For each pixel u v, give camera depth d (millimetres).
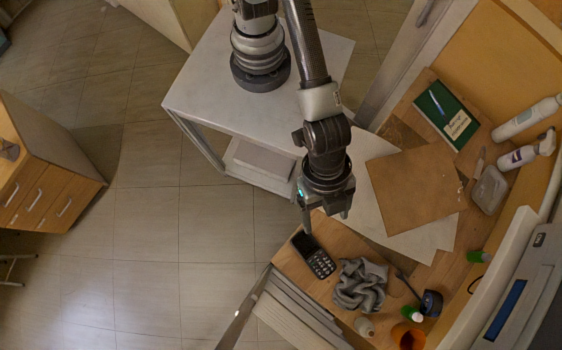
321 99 286
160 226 1565
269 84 731
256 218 1574
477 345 231
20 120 1092
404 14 1945
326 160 334
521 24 521
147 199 1605
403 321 648
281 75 731
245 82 728
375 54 1839
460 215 713
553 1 405
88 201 1508
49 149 1189
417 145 763
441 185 728
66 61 1894
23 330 1372
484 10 577
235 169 1489
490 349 211
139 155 1674
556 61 508
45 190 1144
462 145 751
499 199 702
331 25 1905
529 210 281
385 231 705
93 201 1604
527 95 656
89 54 1898
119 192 1617
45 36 1991
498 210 714
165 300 1460
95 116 1753
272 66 694
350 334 1056
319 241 705
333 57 797
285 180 1412
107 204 1599
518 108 716
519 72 627
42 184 1106
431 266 682
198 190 1616
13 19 2109
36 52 1946
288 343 1400
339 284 648
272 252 1527
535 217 278
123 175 1644
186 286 1481
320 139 302
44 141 1200
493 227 702
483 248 687
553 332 175
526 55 572
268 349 1392
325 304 665
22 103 1268
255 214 1579
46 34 1996
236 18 563
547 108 530
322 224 716
